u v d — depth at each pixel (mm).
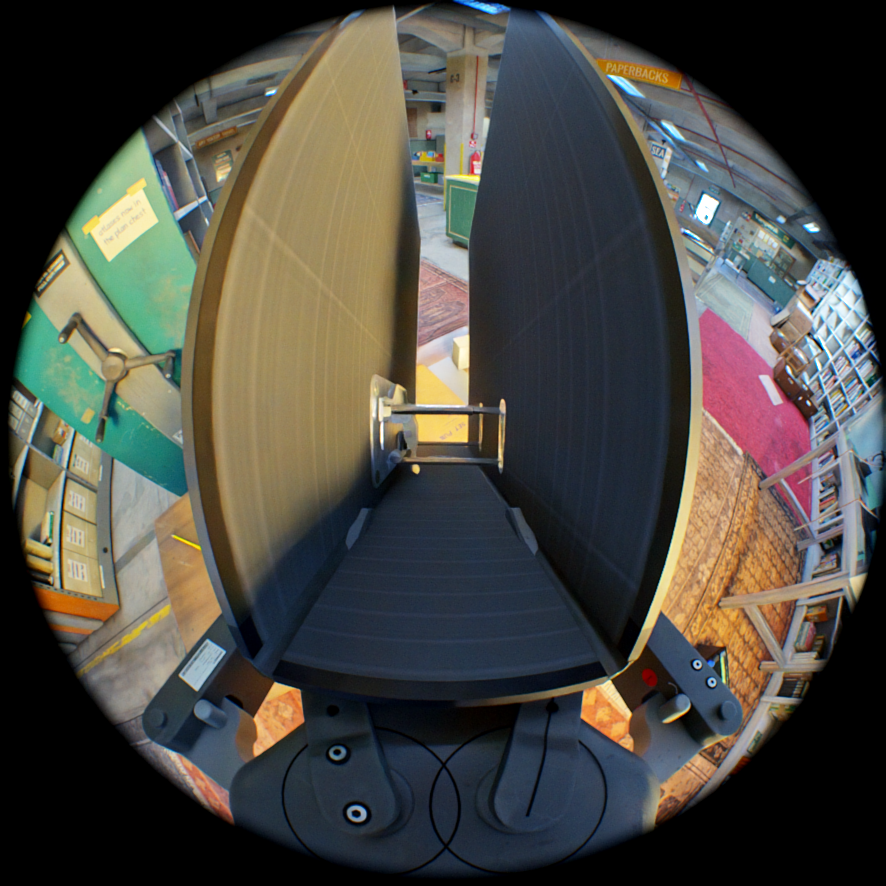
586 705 753
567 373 66
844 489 402
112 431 444
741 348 2166
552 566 73
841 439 513
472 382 290
